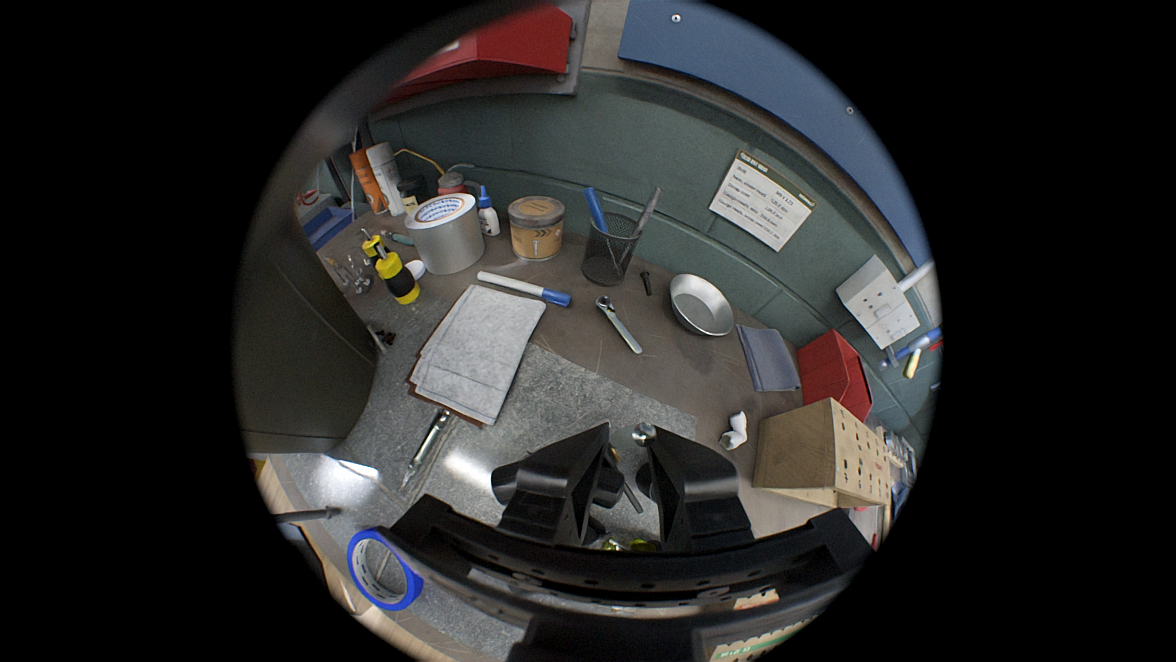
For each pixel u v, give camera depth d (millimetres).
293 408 79
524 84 182
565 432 222
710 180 233
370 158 242
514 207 295
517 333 248
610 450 212
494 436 206
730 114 147
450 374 215
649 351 293
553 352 270
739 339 339
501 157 315
